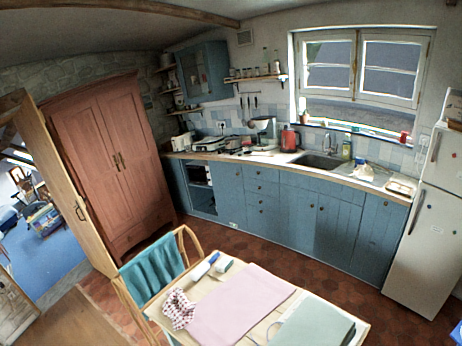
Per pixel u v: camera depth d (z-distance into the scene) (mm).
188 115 2496
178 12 970
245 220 2582
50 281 3024
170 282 1552
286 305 1066
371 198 1485
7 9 455
